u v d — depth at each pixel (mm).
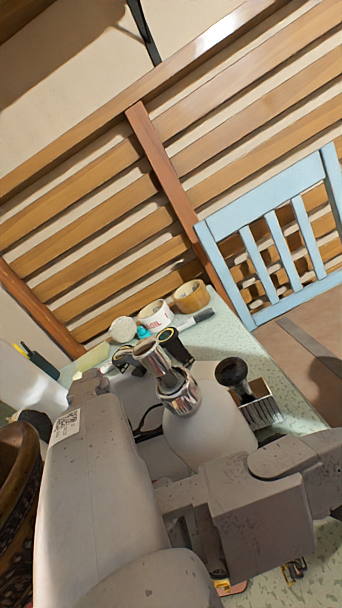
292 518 75
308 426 220
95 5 485
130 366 481
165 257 702
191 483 86
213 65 550
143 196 630
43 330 799
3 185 563
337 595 140
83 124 531
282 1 498
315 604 141
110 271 737
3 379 396
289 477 78
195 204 651
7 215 632
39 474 126
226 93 559
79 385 154
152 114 576
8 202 619
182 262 755
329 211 743
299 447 89
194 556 55
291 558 75
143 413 343
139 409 355
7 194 577
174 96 566
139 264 702
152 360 124
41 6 467
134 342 564
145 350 123
